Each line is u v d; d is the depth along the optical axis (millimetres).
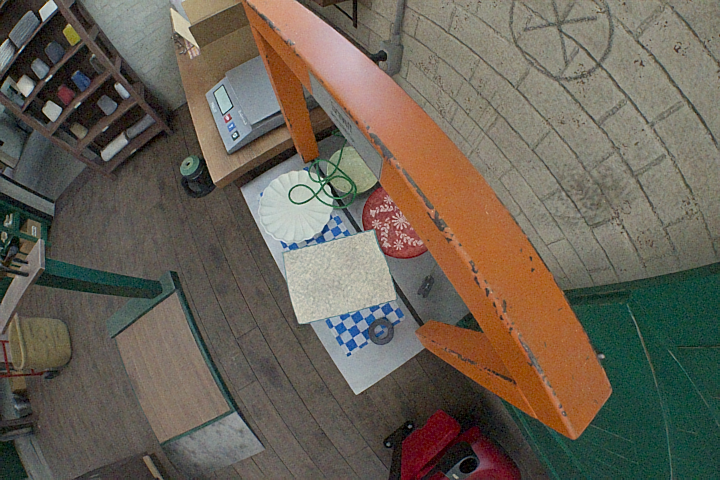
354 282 736
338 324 702
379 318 711
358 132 227
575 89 287
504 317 168
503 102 438
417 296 733
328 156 867
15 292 416
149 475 918
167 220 1602
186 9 710
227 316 1428
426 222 206
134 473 821
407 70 642
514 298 171
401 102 223
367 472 1167
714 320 132
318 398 1309
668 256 243
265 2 293
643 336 262
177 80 1718
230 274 1508
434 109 650
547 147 403
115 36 991
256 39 399
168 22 1229
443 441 923
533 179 479
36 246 488
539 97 358
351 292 726
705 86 95
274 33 274
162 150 1794
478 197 195
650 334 247
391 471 934
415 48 555
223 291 1474
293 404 1289
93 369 1195
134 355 1240
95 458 909
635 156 247
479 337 375
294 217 784
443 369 1378
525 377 175
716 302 129
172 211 1625
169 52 1448
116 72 1046
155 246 1539
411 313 723
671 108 159
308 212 791
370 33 665
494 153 547
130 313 1296
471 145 605
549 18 248
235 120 764
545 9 242
